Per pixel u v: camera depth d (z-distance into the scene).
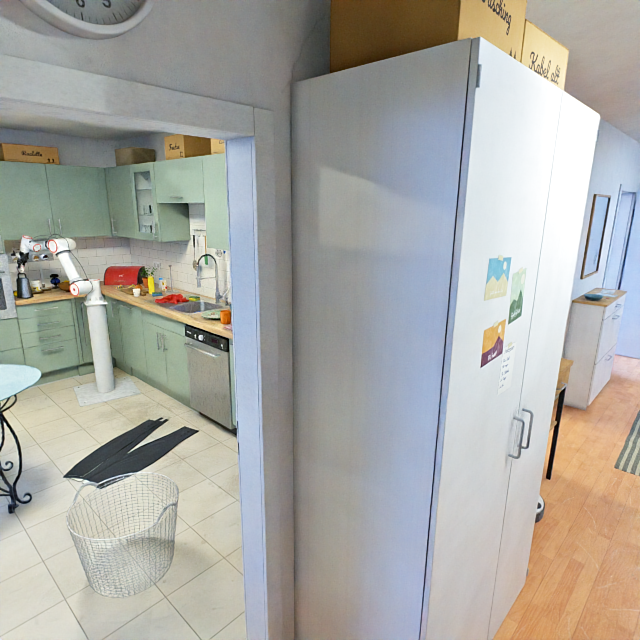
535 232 1.283
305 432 1.425
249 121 1.111
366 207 1.101
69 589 2.108
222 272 4.123
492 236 1.062
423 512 1.152
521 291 1.286
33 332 4.265
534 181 1.202
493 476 1.415
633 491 2.880
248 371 1.341
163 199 3.973
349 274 1.178
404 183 1.016
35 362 4.325
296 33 1.187
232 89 1.077
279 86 1.178
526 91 1.053
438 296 1.009
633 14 1.638
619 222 5.294
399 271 1.068
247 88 1.108
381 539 1.276
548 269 1.442
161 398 4.189
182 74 0.980
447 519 1.186
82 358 4.757
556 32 1.813
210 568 2.238
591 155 1.569
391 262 1.080
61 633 1.892
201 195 3.552
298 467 1.484
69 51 0.817
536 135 1.151
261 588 1.524
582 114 1.406
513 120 1.029
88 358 4.690
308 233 1.254
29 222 4.281
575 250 1.646
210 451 3.298
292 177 1.258
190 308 4.076
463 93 0.888
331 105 1.118
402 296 1.076
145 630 1.909
